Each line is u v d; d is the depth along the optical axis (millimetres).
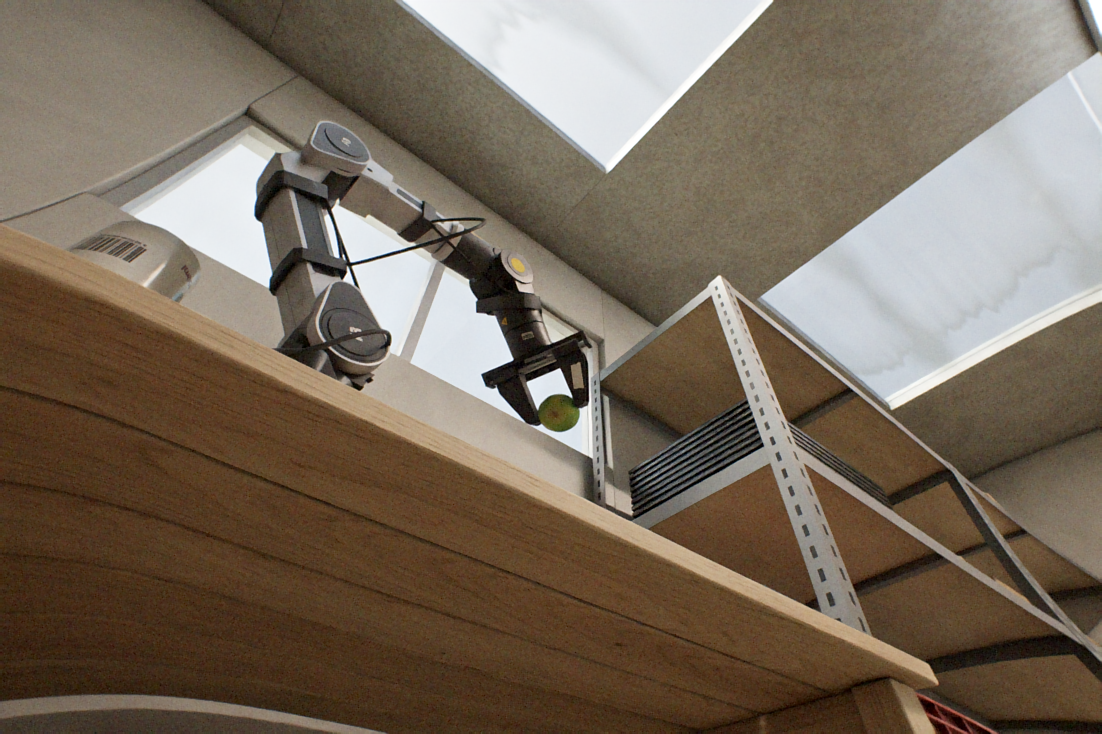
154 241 454
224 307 987
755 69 1648
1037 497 2743
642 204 1941
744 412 1160
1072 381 2510
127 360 275
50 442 318
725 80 1670
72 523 376
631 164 1846
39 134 977
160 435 314
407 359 1256
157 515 371
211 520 374
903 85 1675
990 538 1703
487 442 1215
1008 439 2786
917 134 1772
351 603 457
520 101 1727
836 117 1739
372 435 313
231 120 1354
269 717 671
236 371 280
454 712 655
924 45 1608
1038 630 1488
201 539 391
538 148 1812
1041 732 1925
